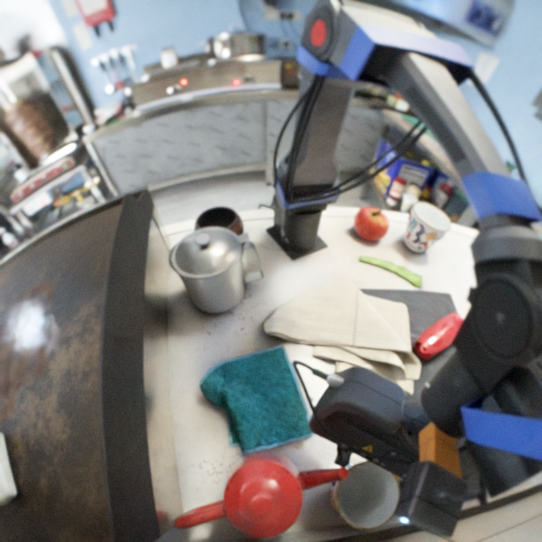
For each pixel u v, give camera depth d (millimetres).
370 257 411
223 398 375
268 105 679
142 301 281
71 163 737
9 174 558
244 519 256
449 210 1175
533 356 94
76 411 228
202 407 400
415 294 411
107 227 244
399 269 409
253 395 389
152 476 279
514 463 131
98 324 234
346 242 419
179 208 1404
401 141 114
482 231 90
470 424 156
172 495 331
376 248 419
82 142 694
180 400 400
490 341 120
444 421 186
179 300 412
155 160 997
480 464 158
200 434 397
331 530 375
